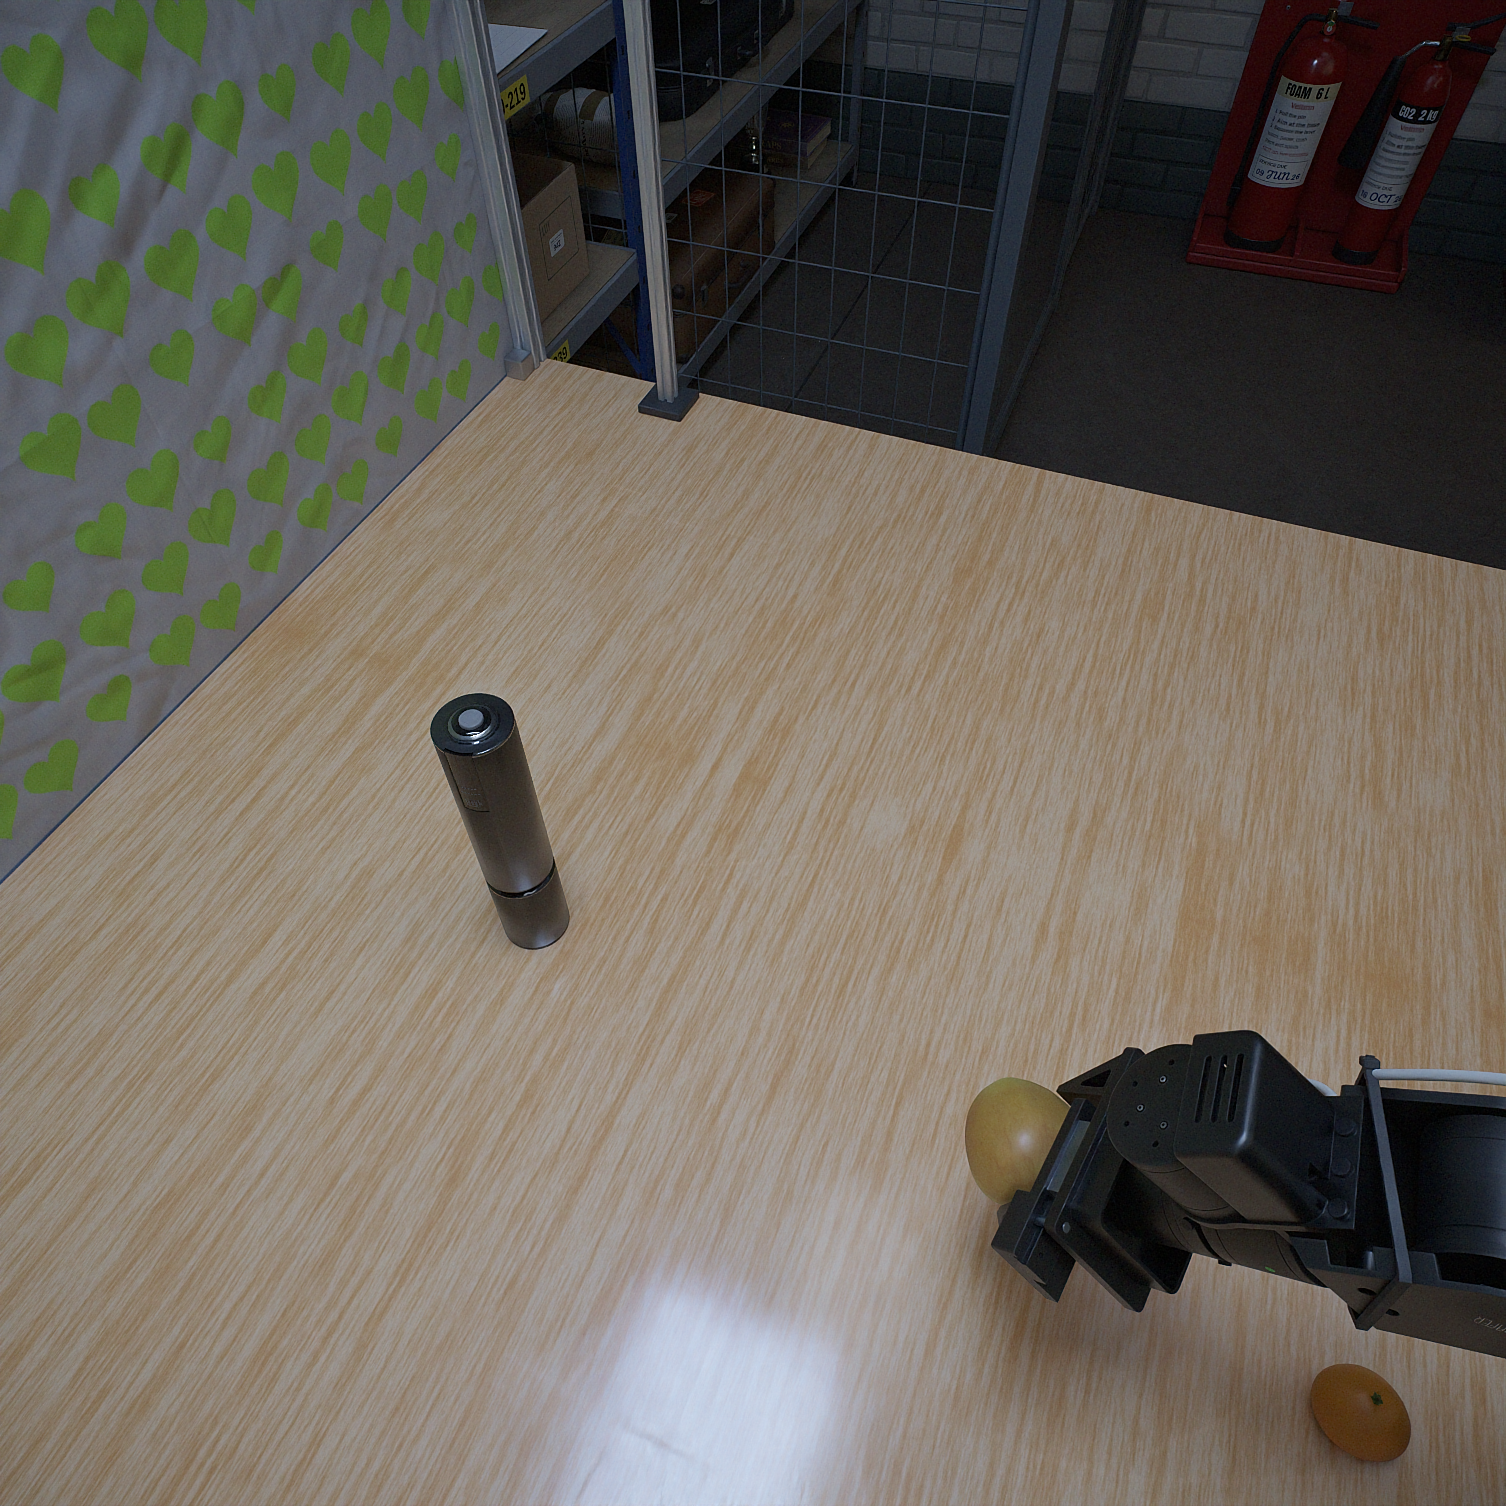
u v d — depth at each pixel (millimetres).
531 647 1104
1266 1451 659
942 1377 685
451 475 1290
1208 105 3021
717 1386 684
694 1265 729
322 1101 805
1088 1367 688
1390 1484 648
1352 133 2819
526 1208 754
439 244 1222
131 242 871
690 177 2308
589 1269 728
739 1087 806
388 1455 664
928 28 3134
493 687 1069
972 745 1013
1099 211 3301
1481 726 1018
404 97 1106
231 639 1098
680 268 2488
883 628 1114
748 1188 760
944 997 850
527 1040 832
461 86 1182
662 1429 670
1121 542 1194
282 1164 776
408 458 1281
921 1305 711
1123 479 2464
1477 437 2541
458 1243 740
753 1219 747
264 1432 673
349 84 1034
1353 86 2847
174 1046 834
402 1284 724
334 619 1134
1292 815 957
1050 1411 673
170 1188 767
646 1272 726
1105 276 3050
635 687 1066
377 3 1038
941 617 1123
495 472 1292
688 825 959
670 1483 652
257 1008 853
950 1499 645
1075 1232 512
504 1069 818
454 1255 735
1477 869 919
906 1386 682
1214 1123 415
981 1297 714
